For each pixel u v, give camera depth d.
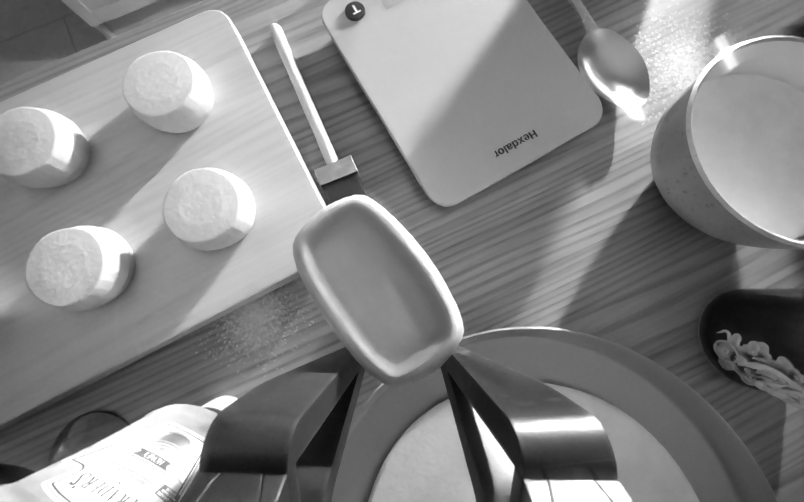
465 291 0.238
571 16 0.274
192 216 0.202
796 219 0.201
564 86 0.244
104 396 0.228
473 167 0.234
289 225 0.226
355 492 0.215
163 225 0.227
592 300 0.236
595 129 0.257
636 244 0.243
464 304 0.237
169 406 0.189
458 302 0.237
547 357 0.228
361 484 0.216
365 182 0.252
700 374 0.228
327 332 0.234
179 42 0.250
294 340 0.234
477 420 0.102
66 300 0.195
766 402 0.225
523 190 0.250
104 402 0.228
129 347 0.214
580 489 0.057
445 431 0.212
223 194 0.205
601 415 0.213
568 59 0.247
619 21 0.273
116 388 0.229
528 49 0.249
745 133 0.210
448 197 0.231
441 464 0.209
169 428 0.171
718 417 0.203
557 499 0.055
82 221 0.228
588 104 0.241
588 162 0.253
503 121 0.240
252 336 0.234
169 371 0.231
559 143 0.237
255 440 0.062
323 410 0.080
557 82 0.244
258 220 0.227
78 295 0.196
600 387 0.224
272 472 0.061
